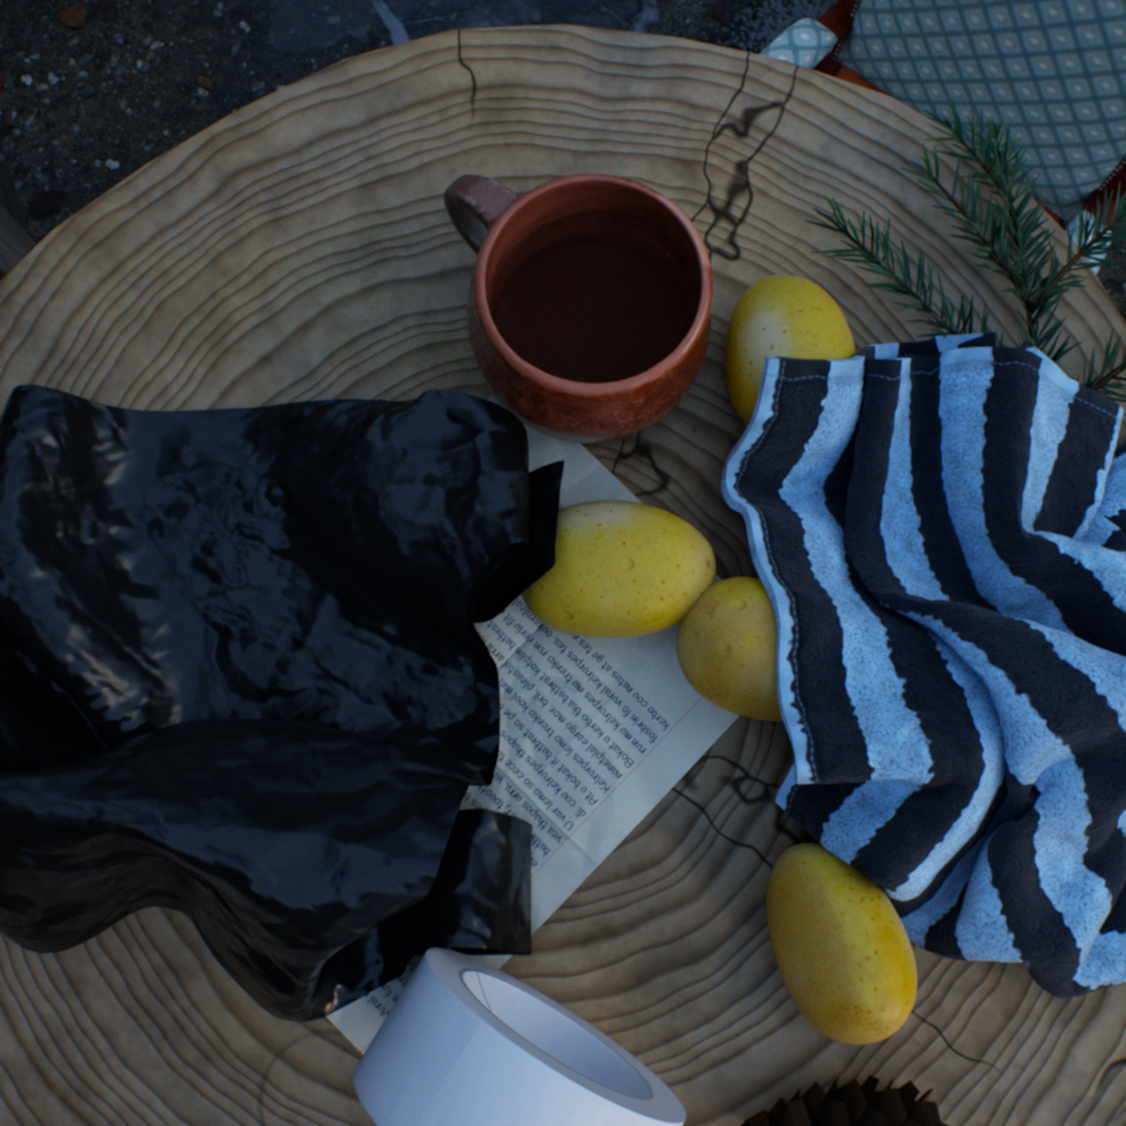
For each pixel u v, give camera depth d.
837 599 0.419
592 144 0.495
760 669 0.407
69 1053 0.424
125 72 1.644
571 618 0.421
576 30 0.505
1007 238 0.477
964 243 0.489
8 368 0.473
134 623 0.440
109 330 0.476
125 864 0.380
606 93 0.499
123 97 1.636
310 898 0.348
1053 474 0.436
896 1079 0.428
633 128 0.496
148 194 0.488
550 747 0.447
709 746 0.448
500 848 0.411
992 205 0.476
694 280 0.429
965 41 1.106
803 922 0.395
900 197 0.493
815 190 0.493
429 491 0.426
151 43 1.654
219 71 1.645
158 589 0.450
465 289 0.482
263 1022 0.428
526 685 0.451
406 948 0.403
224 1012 0.428
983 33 1.081
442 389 0.474
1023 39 1.054
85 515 0.441
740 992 0.433
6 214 0.781
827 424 0.429
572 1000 0.432
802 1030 0.431
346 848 0.354
